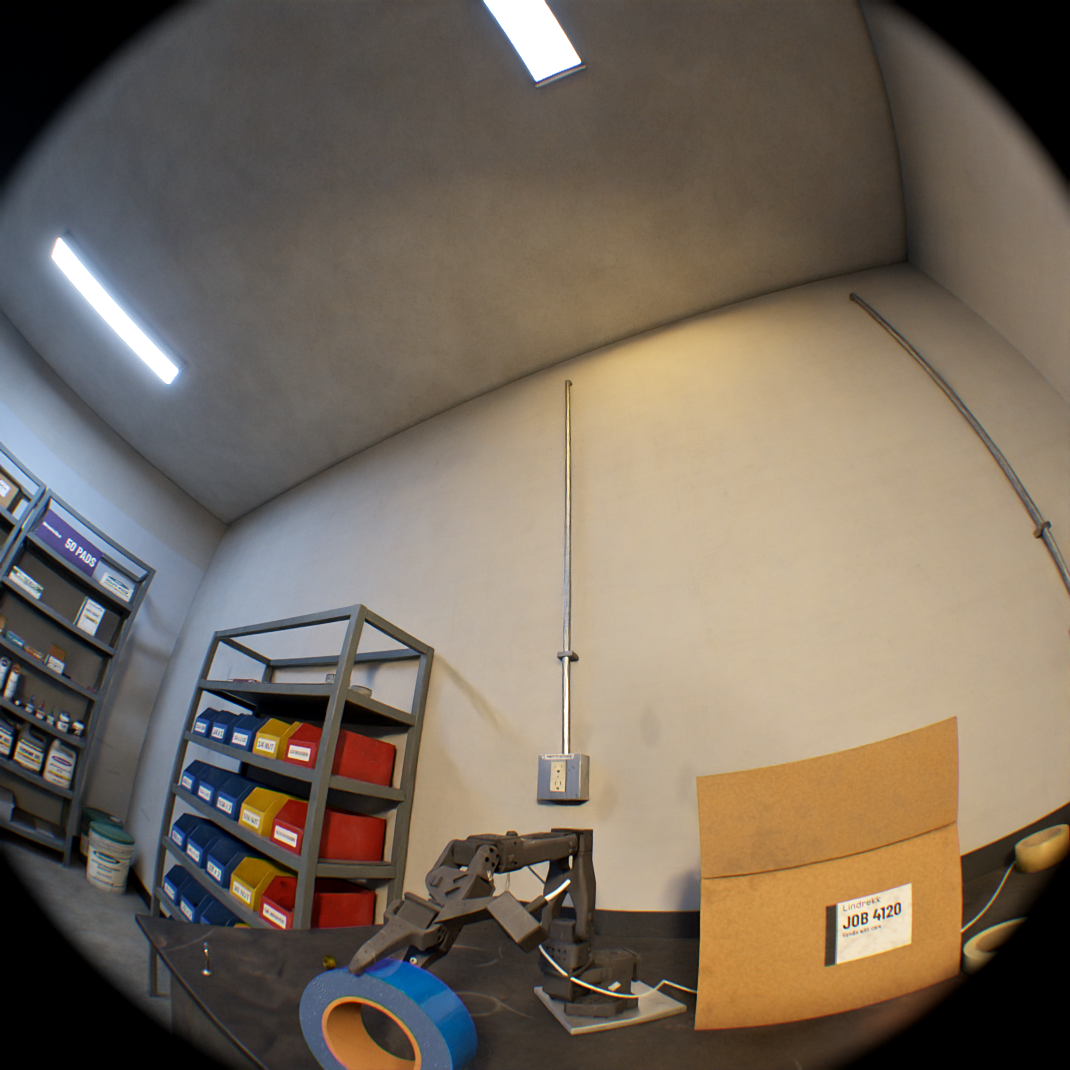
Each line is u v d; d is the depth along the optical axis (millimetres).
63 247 1061
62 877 744
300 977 264
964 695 534
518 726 1006
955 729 270
